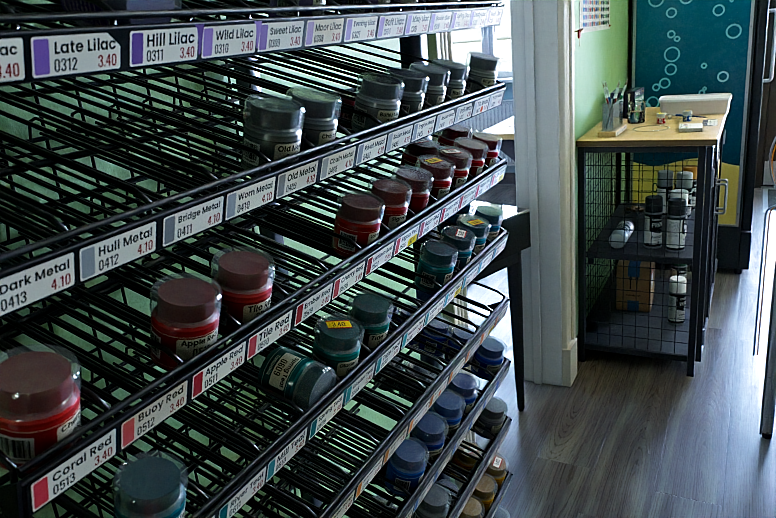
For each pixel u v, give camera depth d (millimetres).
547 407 2516
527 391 2636
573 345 2625
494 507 790
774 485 2004
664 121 2679
